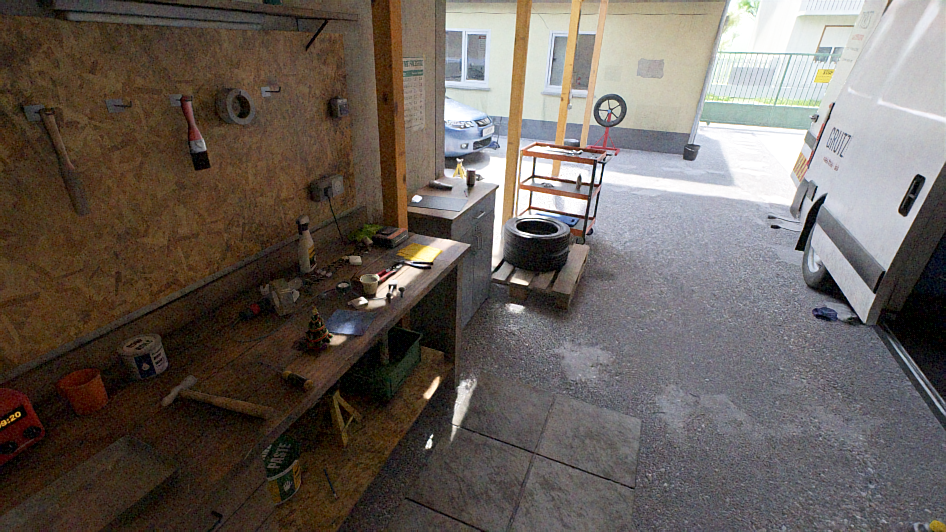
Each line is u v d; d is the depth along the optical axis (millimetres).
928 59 2725
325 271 1948
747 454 2290
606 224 5170
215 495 1043
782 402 2641
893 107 2908
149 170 1374
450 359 2538
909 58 2947
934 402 2114
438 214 2557
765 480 2162
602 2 7239
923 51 2816
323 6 1919
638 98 8563
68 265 1232
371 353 2567
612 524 1925
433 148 3114
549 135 9482
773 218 5468
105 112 1239
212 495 1034
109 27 1210
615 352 3015
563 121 6093
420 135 2909
